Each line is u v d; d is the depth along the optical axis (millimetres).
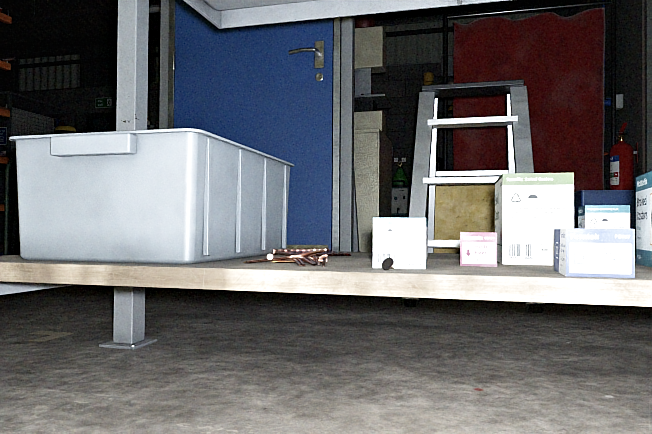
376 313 1721
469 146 4201
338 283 582
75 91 8463
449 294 551
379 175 2735
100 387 899
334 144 2292
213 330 1412
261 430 712
